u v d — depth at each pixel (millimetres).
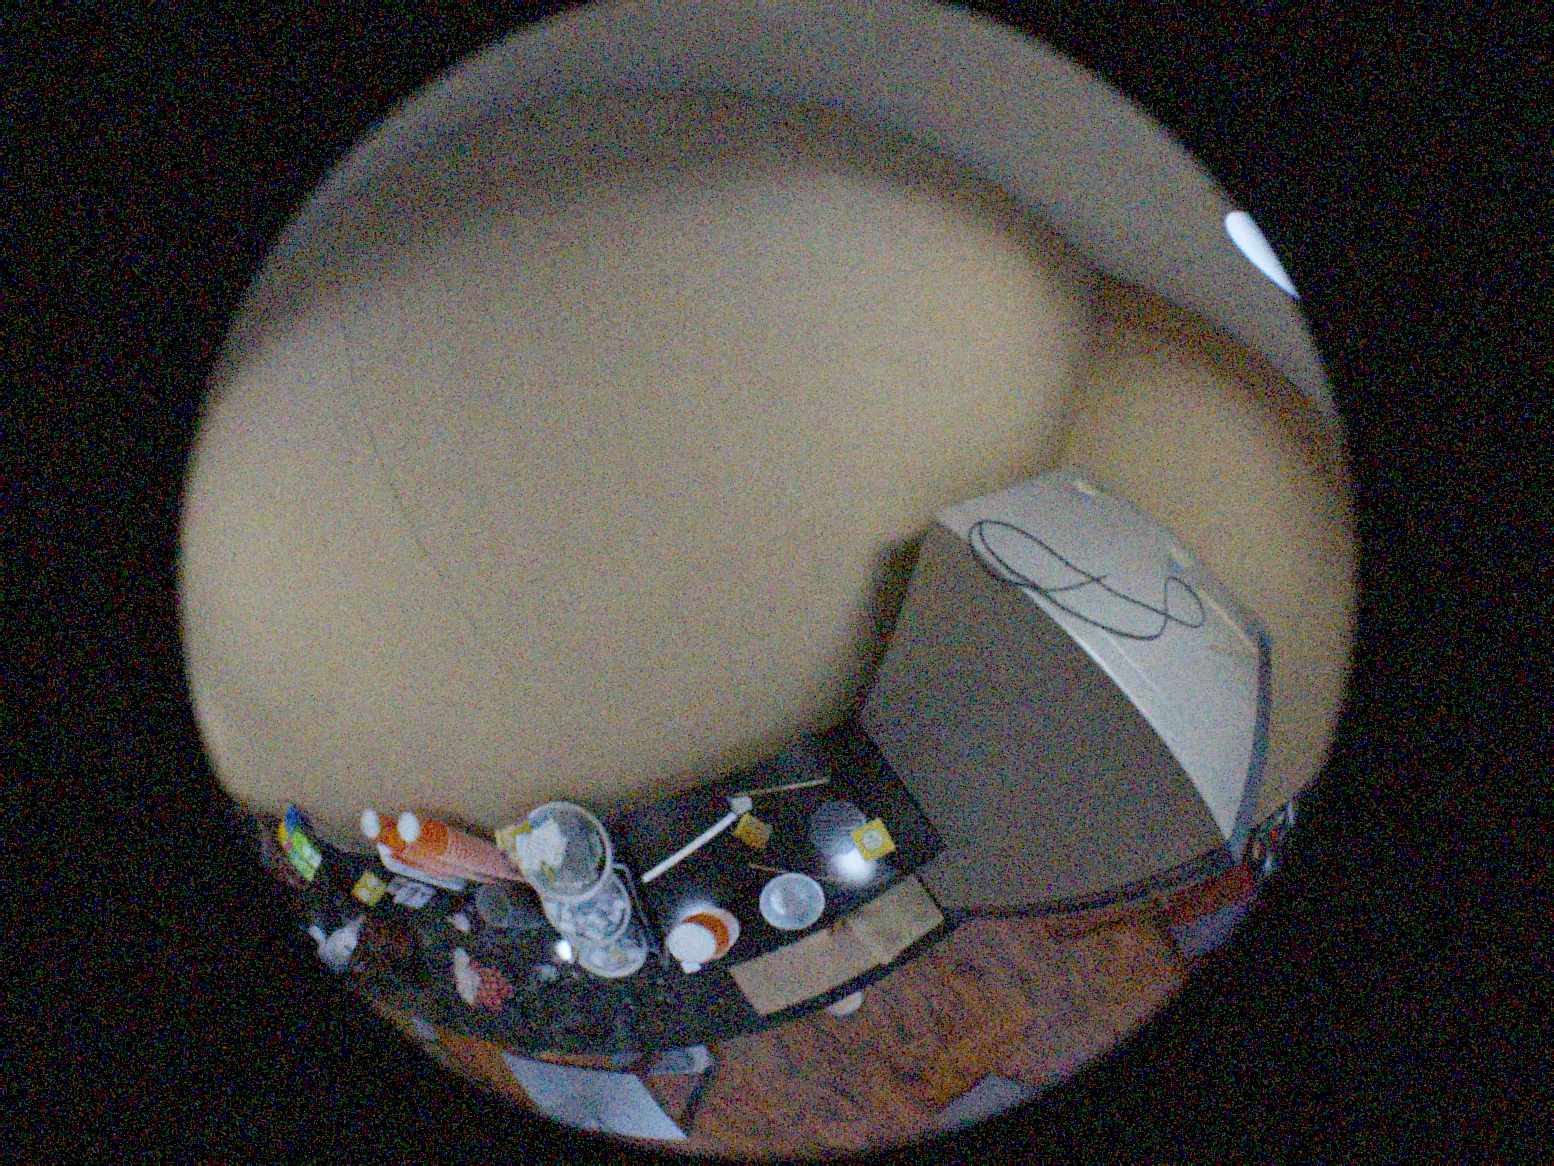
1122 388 439
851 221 214
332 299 63
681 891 469
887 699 605
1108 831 205
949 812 496
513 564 276
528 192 112
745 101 112
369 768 285
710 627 443
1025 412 477
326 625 179
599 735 480
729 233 194
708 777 757
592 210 144
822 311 264
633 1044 274
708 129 126
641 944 474
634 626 386
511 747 410
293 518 118
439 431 183
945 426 414
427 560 227
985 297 311
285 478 98
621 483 285
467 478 215
